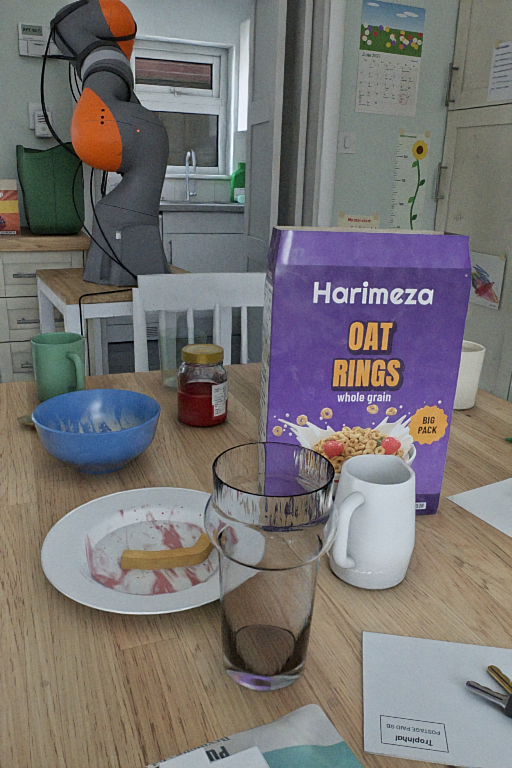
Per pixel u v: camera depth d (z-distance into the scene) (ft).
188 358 2.751
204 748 1.072
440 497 2.268
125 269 4.939
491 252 8.137
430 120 8.631
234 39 14.106
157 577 1.736
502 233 7.920
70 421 2.550
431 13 8.137
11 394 3.160
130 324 13.408
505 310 7.995
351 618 1.621
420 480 2.090
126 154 4.893
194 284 4.486
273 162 8.308
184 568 1.780
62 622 1.568
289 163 8.690
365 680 1.410
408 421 2.010
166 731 1.266
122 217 5.017
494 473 2.471
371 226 8.819
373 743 1.247
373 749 1.234
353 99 8.129
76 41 5.227
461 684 1.404
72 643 1.498
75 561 1.733
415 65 8.279
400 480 1.807
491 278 8.142
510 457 2.622
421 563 1.867
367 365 1.931
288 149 8.670
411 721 1.302
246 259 9.828
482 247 8.287
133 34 5.579
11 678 1.383
